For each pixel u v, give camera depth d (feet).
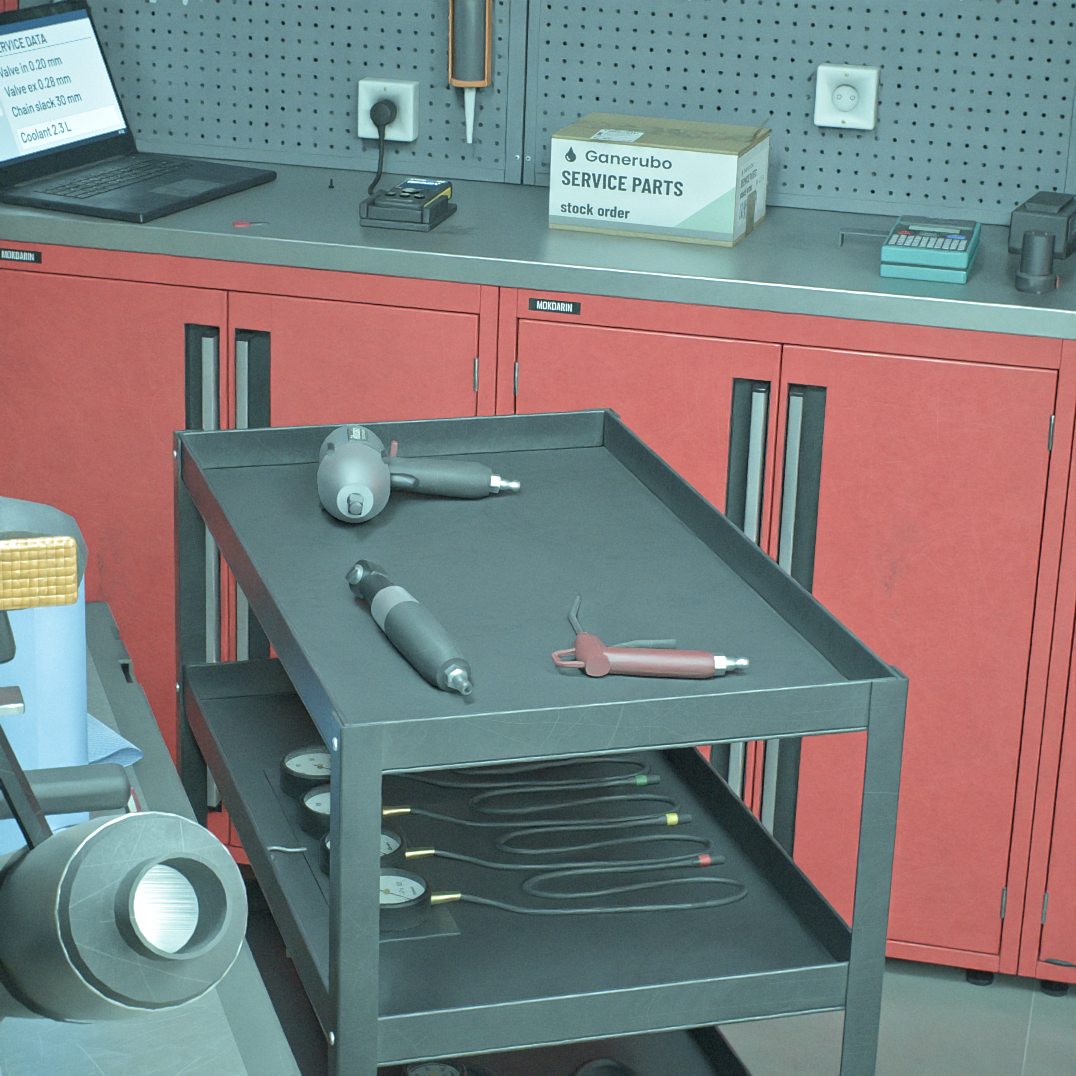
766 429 11.529
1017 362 11.120
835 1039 11.657
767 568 7.809
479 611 7.680
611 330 11.499
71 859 4.119
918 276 11.372
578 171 11.954
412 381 11.791
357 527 8.332
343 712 6.955
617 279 11.407
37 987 4.313
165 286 11.934
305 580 7.871
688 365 11.465
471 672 7.243
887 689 6.953
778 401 11.461
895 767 7.038
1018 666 11.533
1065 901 11.821
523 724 6.694
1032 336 11.072
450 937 7.549
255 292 11.874
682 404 11.526
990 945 11.973
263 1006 6.698
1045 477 11.246
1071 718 11.549
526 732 6.704
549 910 7.686
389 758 6.617
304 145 13.147
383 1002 7.188
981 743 11.683
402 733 6.605
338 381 11.875
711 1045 8.544
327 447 8.387
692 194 11.825
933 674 11.637
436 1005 7.182
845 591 11.614
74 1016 4.395
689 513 8.425
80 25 12.945
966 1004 11.990
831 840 11.999
